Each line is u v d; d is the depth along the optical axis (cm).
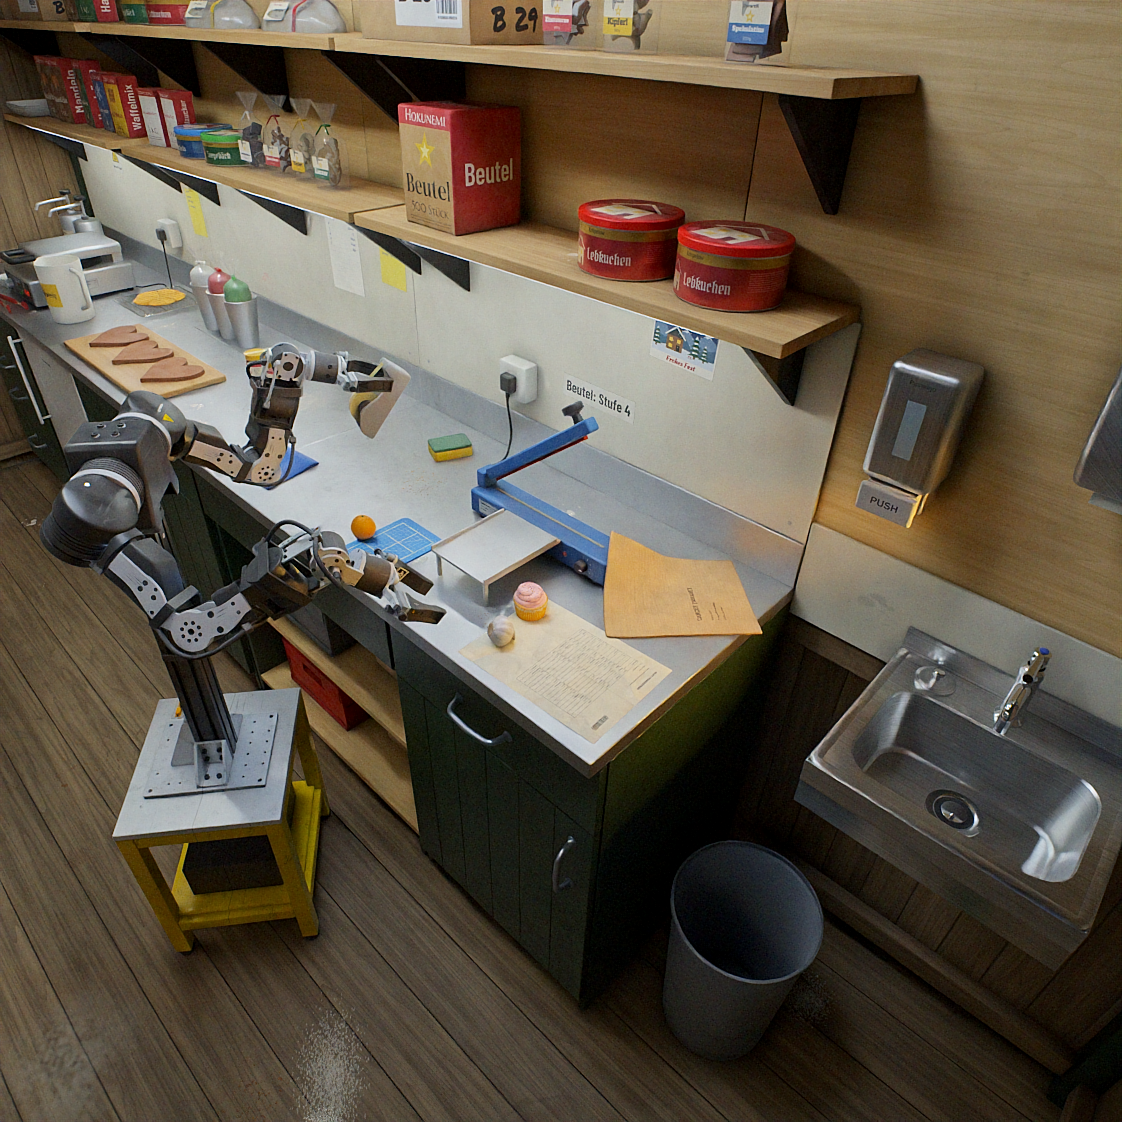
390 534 156.5
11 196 304.8
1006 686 124.0
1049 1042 151.7
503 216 147.9
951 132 98.6
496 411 187.3
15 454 343.3
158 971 169.9
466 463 182.0
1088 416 101.3
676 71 96.1
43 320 253.3
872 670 143.2
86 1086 150.6
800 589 146.0
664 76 97.5
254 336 235.3
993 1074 157.8
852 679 152.1
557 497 170.8
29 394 276.8
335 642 199.7
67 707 232.2
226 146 193.7
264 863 166.6
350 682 193.2
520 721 120.3
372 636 154.8
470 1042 160.7
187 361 222.9
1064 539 109.9
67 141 296.9
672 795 146.1
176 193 260.7
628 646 131.9
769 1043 162.2
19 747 219.1
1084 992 143.7
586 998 163.1
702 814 167.8
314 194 170.7
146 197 279.4
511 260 130.6
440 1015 164.9
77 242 270.3
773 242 109.0
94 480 109.2
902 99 100.8
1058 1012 150.0
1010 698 112.5
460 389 193.7
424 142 137.8
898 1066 158.9
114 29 194.9
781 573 147.1
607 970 165.7
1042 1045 151.6
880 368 118.5
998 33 90.6
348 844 198.1
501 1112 150.3
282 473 174.3
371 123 177.0
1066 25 85.9
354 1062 156.7
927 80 97.9
